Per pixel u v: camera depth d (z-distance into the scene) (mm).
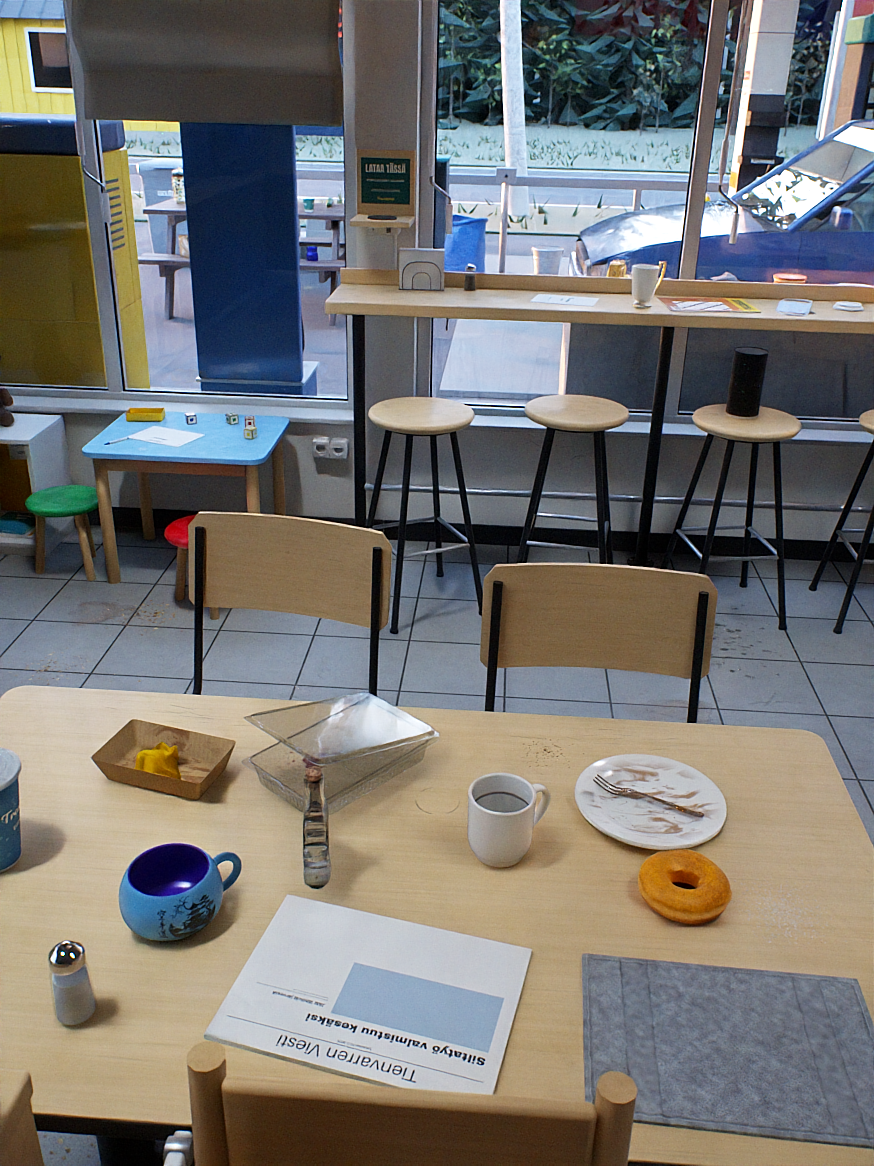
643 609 1816
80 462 3919
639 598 1812
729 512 3827
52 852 1236
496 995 1051
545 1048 1002
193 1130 861
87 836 1264
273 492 3797
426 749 1445
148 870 1168
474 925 1145
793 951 1122
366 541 1930
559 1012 1041
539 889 1199
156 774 1314
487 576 1797
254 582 2014
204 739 1396
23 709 1511
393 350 3655
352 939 1115
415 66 3265
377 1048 990
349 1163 858
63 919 1139
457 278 3491
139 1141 1437
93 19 3191
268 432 3559
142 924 1087
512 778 1251
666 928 1148
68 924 1133
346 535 1942
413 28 3220
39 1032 1005
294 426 3800
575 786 1348
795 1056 995
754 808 1343
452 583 3629
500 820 1187
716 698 2986
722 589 3636
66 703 1528
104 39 3208
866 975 1094
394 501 3899
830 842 1286
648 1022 1027
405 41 3237
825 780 1401
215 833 1274
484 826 1199
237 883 1196
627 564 3807
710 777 1401
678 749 1459
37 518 3539
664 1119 931
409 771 1398
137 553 3794
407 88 3294
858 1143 914
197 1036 1005
